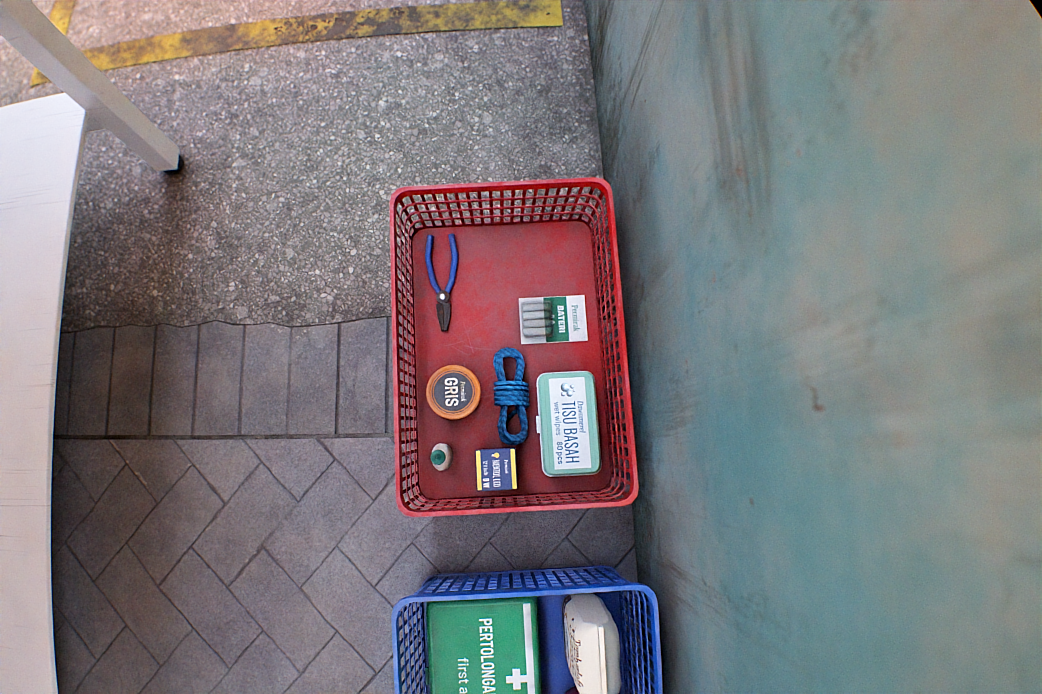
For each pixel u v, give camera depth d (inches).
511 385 38.16
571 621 31.24
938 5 8.79
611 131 37.08
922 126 9.84
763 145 16.52
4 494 27.98
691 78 21.92
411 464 34.90
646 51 27.69
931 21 9.08
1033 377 7.79
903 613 11.04
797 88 14.24
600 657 28.01
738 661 20.06
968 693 8.89
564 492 36.87
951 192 9.31
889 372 11.52
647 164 29.20
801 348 15.21
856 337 12.66
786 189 15.41
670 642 29.05
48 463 28.41
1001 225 8.24
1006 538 8.34
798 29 13.78
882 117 11.00
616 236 37.53
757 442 18.25
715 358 21.55
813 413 14.74
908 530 10.97
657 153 27.33
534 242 39.75
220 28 42.74
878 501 12.00
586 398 35.80
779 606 16.87
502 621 32.75
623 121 33.64
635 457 32.09
